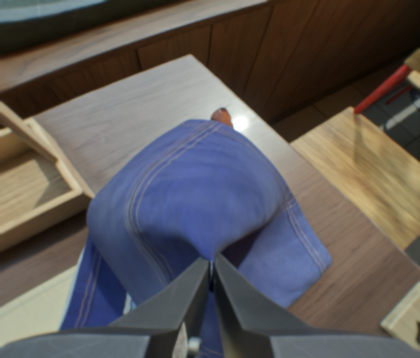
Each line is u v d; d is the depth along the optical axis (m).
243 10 0.457
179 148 0.217
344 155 0.689
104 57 0.387
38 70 0.354
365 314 0.284
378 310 0.287
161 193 0.152
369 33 0.894
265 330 0.057
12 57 0.359
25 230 0.260
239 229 0.142
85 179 0.317
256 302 0.075
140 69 0.460
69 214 0.288
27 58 0.361
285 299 0.258
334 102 1.359
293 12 0.542
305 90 1.080
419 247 1.087
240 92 0.756
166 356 0.053
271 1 0.473
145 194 0.159
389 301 0.292
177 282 0.087
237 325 0.067
